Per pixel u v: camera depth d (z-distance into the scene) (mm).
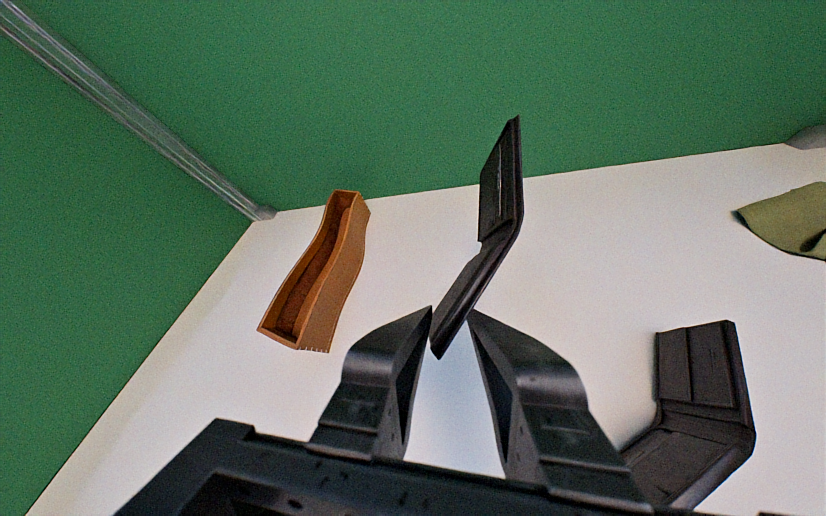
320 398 270
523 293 310
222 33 284
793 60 299
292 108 366
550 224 385
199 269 454
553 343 261
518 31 279
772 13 260
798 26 270
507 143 169
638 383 221
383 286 366
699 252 299
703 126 383
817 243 270
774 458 173
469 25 275
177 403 300
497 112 368
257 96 350
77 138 312
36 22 267
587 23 272
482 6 261
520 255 354
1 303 245
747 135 396
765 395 198
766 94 337
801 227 277
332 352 307
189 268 436
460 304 119
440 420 233
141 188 376
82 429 291
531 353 63
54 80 296
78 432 287
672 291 273
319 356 306
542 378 54
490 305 308
